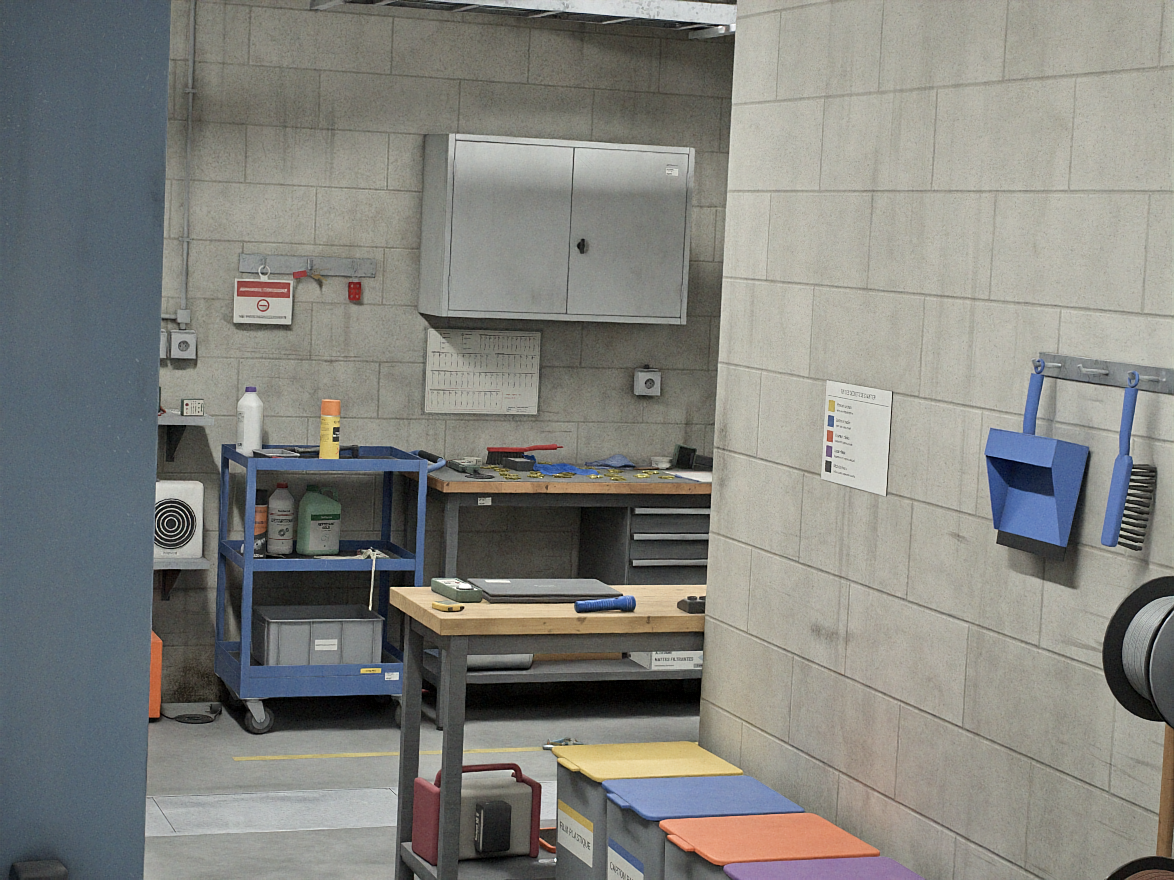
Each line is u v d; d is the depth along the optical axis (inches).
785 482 201.51
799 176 199.75
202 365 314.54
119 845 80.40
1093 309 155.96
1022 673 163.89
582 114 329.12
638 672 319.12
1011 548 165.56
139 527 79.59
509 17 324.14
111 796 80.11
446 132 322.73
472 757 293.89
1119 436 148.01
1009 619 165.67
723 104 336.15
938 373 176.03
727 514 213.24
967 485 171.62
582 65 328.40
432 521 327.62
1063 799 158.59
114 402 78.78
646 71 331.70
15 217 76.75
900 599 181.26
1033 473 161.39
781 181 203.20
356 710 318.69
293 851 246.51
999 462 163.70
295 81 314.97
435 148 316.53
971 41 172.03
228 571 318.53
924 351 178.17
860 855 179.03
